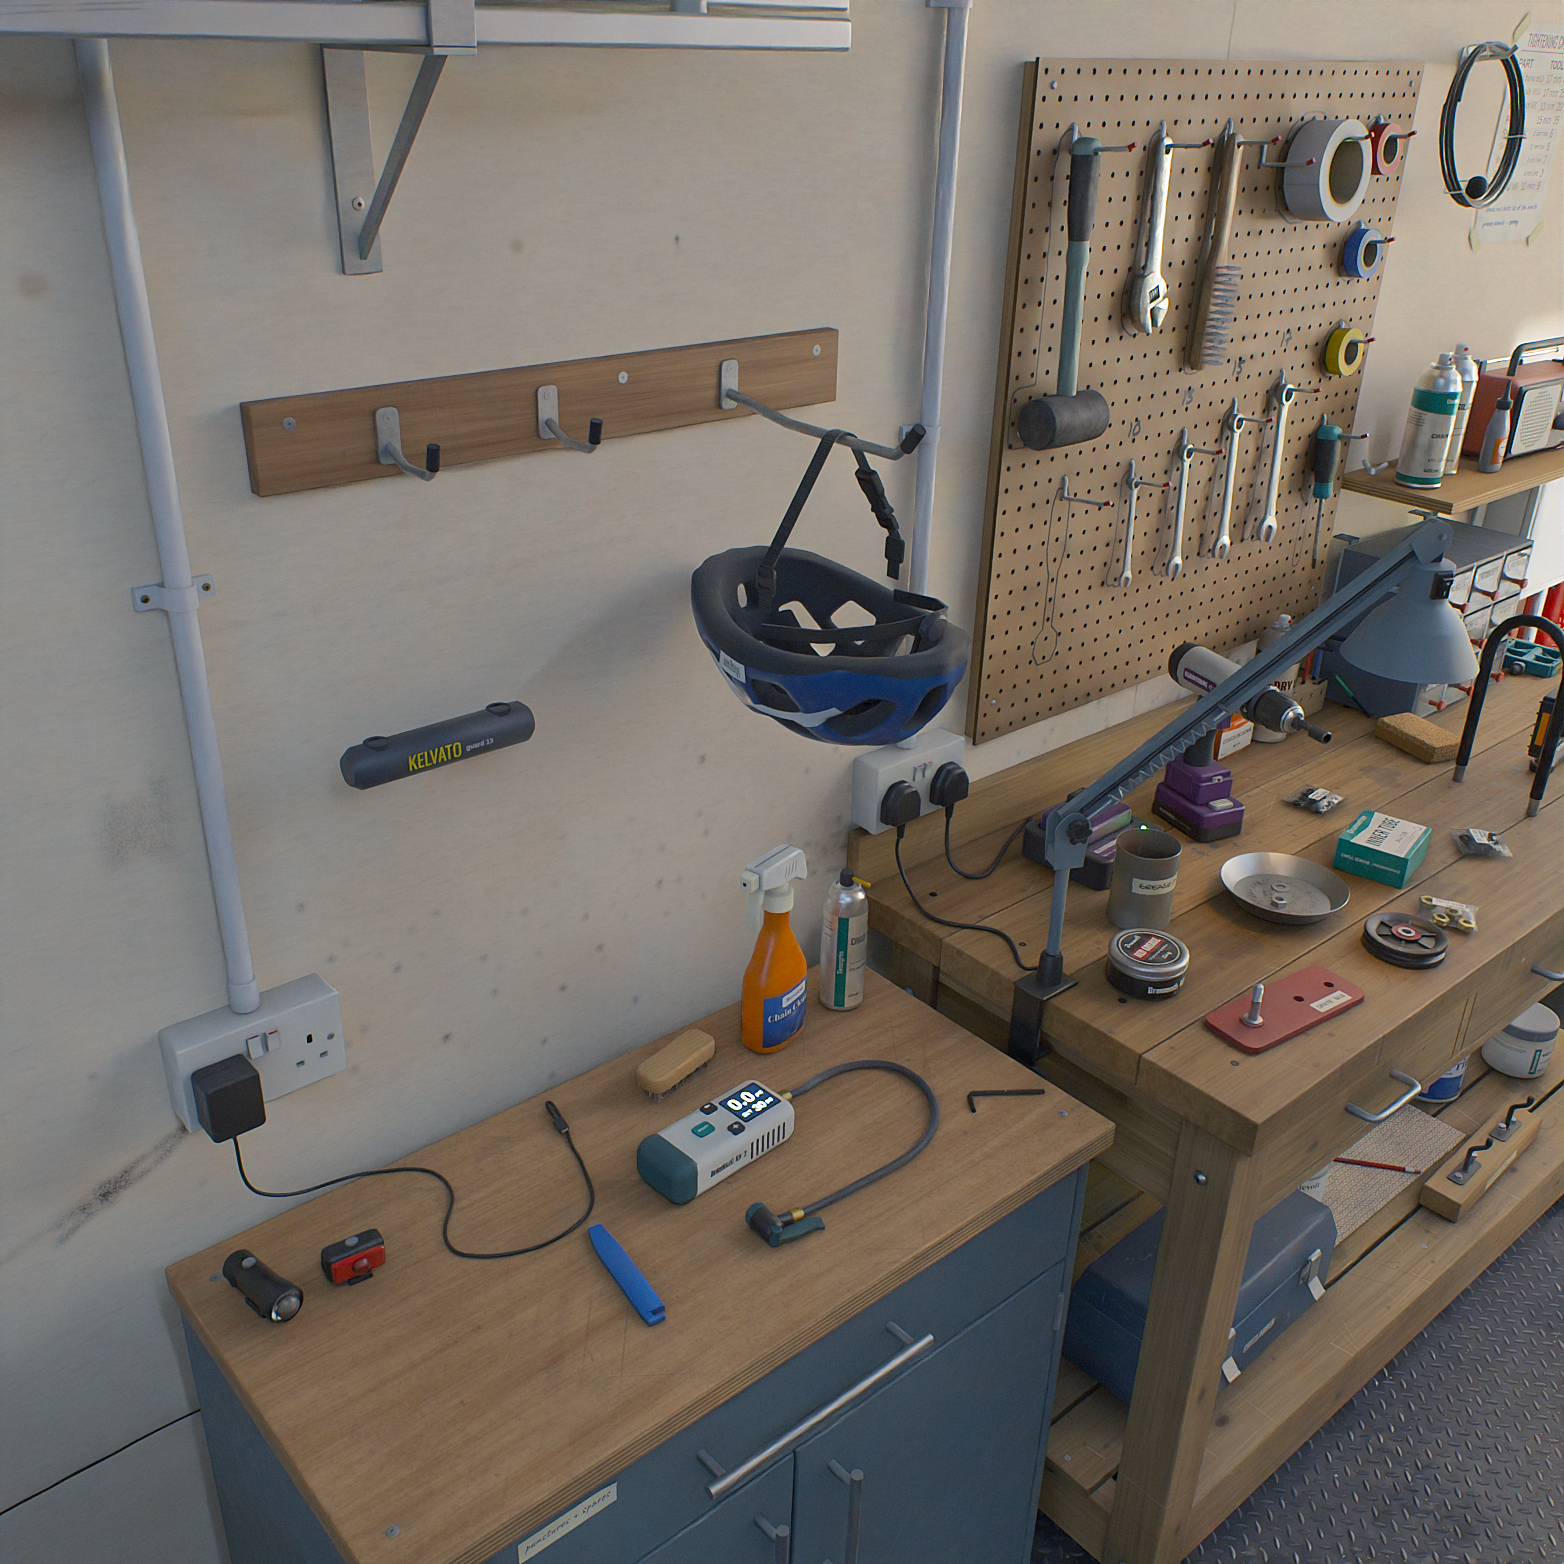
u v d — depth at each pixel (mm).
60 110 991
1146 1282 1932
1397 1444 2193
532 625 1385
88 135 1007
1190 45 1690
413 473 1180
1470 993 1697
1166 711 2126
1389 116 1954
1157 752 1530
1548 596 2863
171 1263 1376
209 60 1039
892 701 1291
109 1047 1257
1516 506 2576
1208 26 1699
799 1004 1594
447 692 1350
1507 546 2298
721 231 1366
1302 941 1722
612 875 1565
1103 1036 1556
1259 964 1677
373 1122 1473
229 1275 1258
